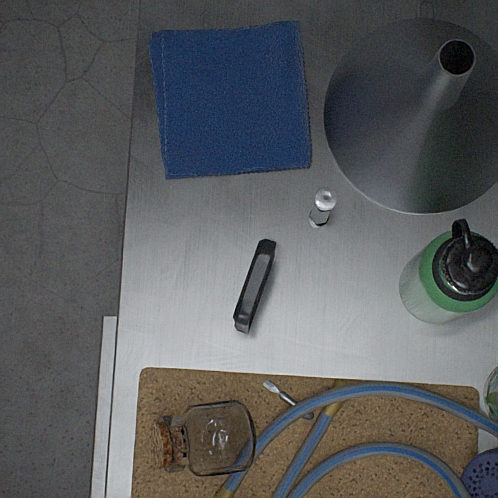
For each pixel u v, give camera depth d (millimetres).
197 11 1324
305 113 1299
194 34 1310
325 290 1291
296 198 1302
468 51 1104
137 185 1303
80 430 2186
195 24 1323
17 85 2255
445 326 1287
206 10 1324
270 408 1274
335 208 1301
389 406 1275
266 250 1138
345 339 1286
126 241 1297
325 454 1269
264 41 1306
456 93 1148
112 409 1277
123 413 1277
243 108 1303
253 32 1309
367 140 1259
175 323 1287
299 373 1282
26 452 2182
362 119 1258
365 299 1290
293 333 1286
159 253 1295
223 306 1289
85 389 2194
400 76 1222
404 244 1297
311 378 1278
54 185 2235
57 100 2252
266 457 1268
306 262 1294
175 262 1294
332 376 1281
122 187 2234
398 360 1283
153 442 1219
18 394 2193
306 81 1316
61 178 2236
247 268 1294
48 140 2244
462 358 1284
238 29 1310
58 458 2180
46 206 2230
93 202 2231
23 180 2235
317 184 1304
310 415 1268
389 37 1286
